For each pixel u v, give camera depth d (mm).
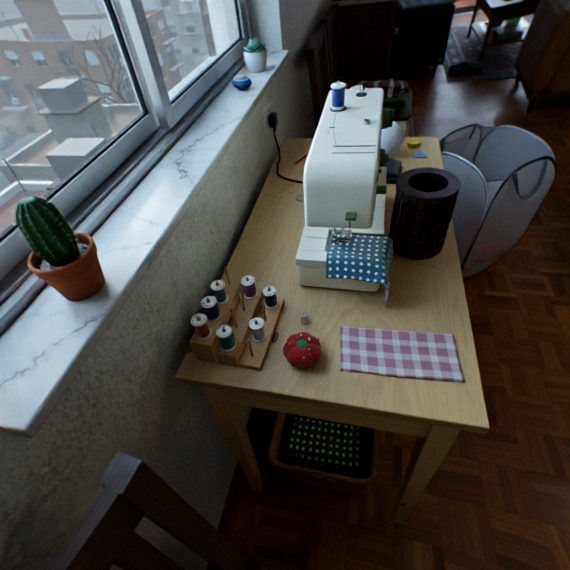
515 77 3449
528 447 1217
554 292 1651
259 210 1040
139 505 403
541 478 1155
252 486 1165
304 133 1896
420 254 817
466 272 1684
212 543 562
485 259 1676
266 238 945
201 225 801
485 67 3719
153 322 648
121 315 561
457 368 629
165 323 688
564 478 1153
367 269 704
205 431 928
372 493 1168
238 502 1190
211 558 564
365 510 1138
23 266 557
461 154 1682
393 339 683
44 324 488
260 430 1346
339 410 685
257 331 676
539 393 1338
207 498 984
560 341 1477
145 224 632
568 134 2612
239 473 1215
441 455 707
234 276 854
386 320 718
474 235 1462
